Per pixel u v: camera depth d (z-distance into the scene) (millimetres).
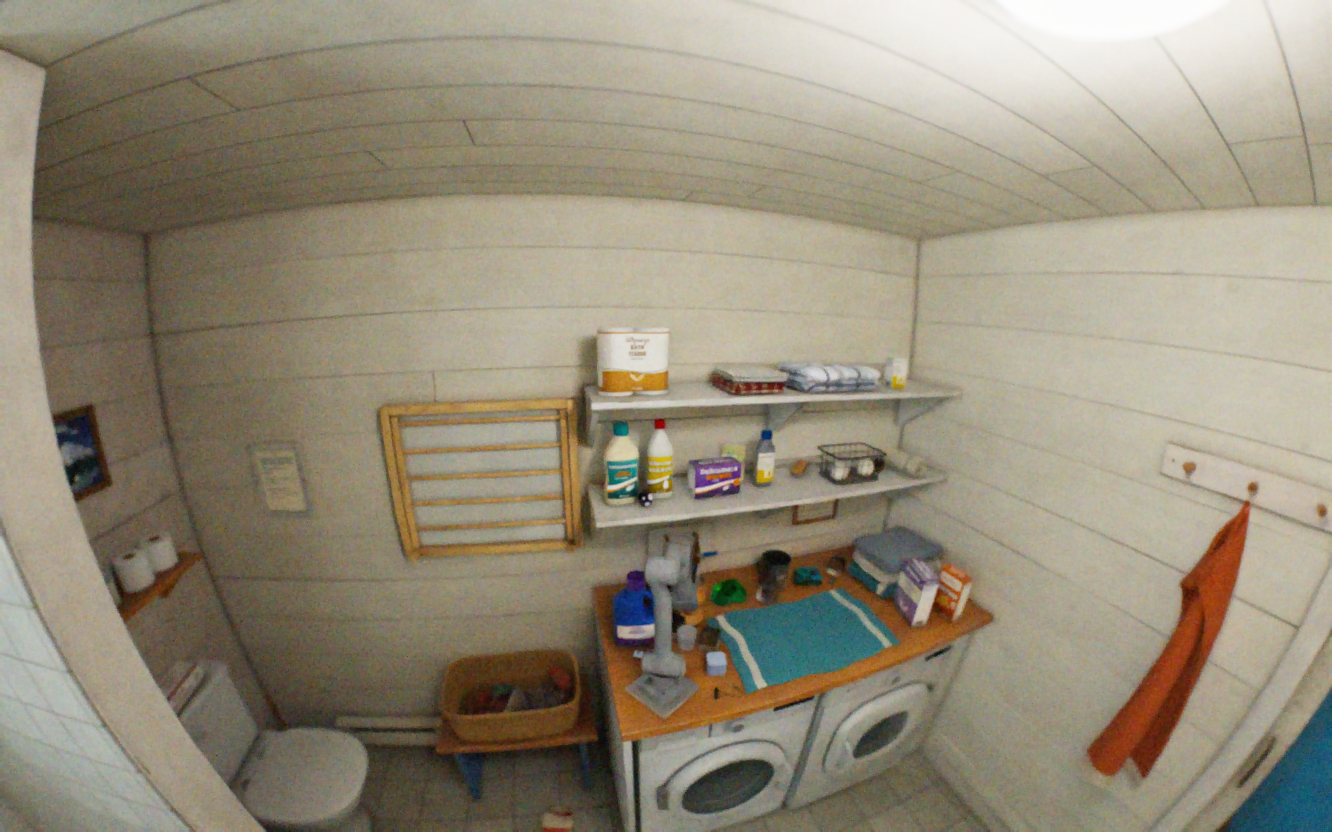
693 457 1588
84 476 681
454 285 1248
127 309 852
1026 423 1209
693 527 1636
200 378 1066
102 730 266
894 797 1337
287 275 1092
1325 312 338
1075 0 200
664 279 1410
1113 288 873
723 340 1512
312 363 1178
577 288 1348
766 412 1622
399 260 1185
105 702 277
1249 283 505
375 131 678
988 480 1368
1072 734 894
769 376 1281
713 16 427
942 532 1584
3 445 202
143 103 338
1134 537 827
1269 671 398
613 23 444
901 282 1649
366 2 330
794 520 1761
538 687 1502
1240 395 555
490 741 1292
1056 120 500
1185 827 446
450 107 637
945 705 1460
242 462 1168
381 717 1498
